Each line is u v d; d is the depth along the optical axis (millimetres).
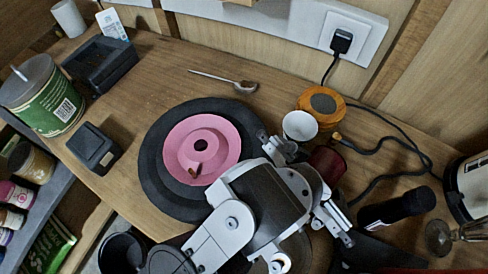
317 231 317
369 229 301
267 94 459
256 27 430
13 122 450
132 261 1020
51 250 820
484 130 349
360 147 394
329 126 396
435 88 360
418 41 284
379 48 368
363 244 293
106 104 446
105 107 442
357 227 318
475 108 331
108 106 443
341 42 335
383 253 284
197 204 296
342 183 358
